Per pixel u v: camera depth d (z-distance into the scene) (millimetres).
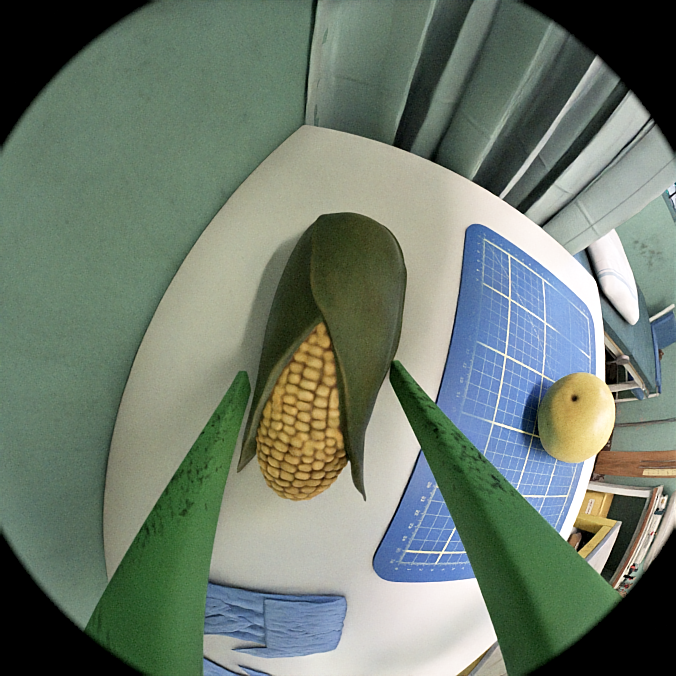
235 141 129
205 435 58
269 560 101
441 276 157
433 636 80
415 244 162
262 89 111
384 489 120
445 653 67
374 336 83
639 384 485
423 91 167
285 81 124
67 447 67
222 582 90
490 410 134
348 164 180
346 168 178
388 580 100
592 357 159
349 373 77
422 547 108
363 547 109
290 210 160
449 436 56
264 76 101
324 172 174
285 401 76
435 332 146
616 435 860
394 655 71
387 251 94
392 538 109
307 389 76
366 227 92
